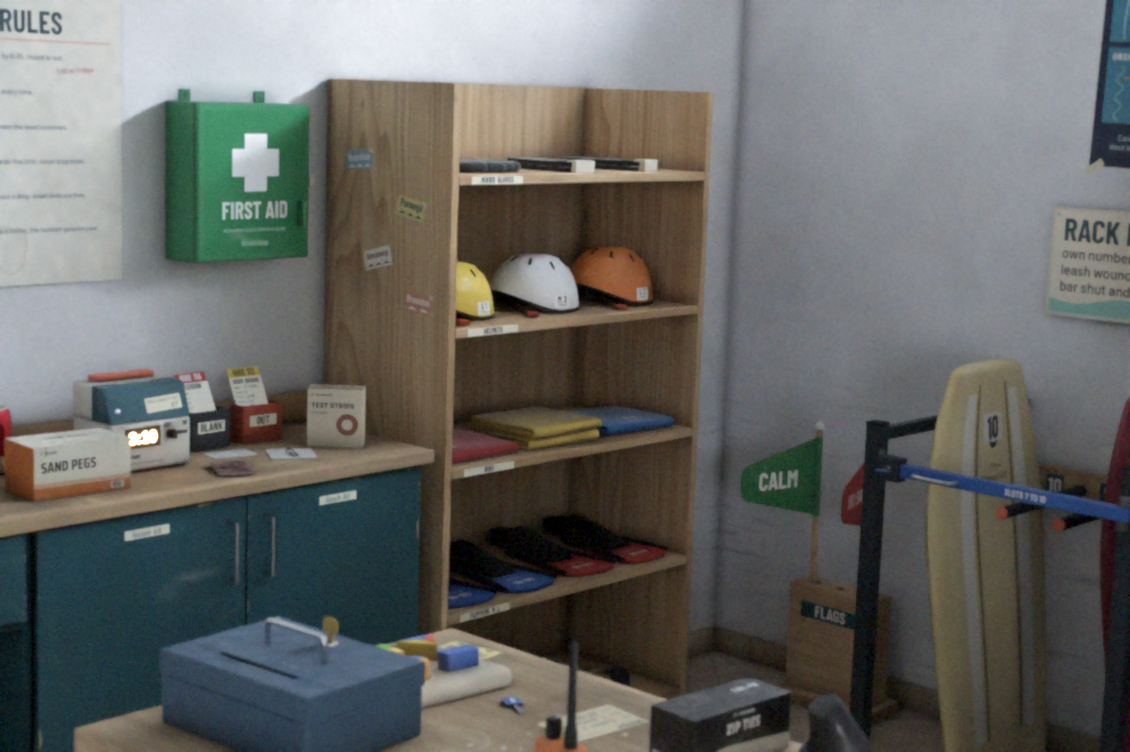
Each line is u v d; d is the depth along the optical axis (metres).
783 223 5.254
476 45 4.524
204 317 4.028
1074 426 4.679
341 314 4.233
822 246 5.167
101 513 3.369
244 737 2.094
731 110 5.304
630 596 4.873
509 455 4.240
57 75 3.681
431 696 2.282
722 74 5.251
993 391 4.474
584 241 4.873
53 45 3.666
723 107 5.275
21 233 3.668
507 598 4.269
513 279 4.315
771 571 5.397
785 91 5.208
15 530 3.242
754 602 5.452
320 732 2.039
